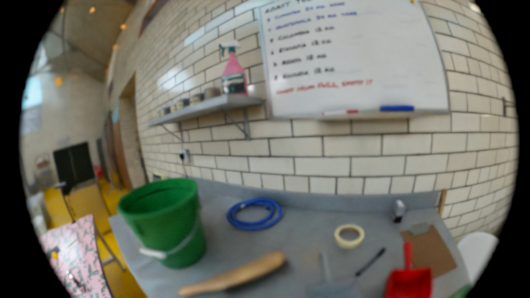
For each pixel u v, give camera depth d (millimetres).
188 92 922
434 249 200
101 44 2344
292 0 505
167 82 1036
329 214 591
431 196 382
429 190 407
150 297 185
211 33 753
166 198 511
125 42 1803
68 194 1454
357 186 572
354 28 435
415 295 108
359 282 243
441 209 344
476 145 235
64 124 3029
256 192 775
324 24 484
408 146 445
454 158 325
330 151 602
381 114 421
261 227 554
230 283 244
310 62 552
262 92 686
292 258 392
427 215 357
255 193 779
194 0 773
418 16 268
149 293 198
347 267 308
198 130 933
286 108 638
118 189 2956
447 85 290
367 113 443
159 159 1326
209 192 940
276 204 702
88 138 4090
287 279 313
